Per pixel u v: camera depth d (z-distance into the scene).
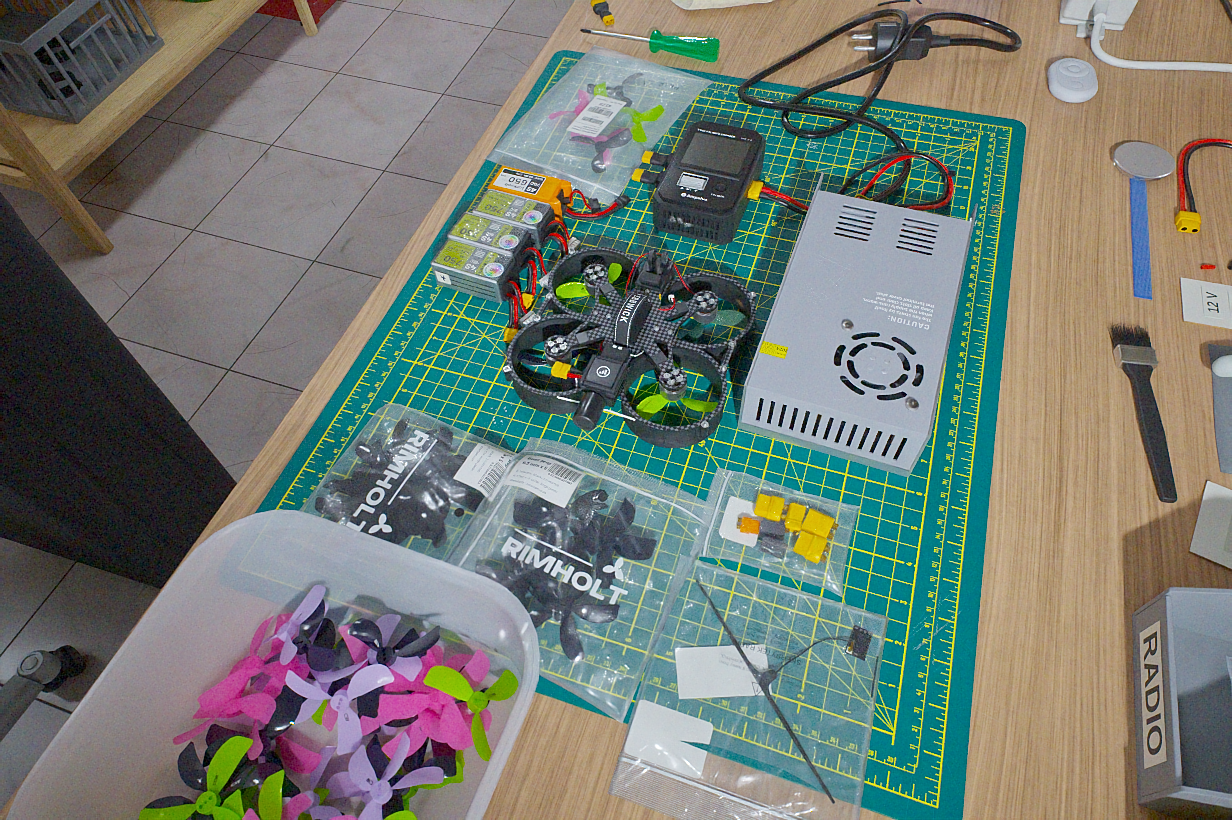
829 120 0.728
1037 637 0.461
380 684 0.423
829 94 0.750
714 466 0.529
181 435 1.221
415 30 2.189
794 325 0.530
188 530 1.293
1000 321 0.589
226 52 2.159
